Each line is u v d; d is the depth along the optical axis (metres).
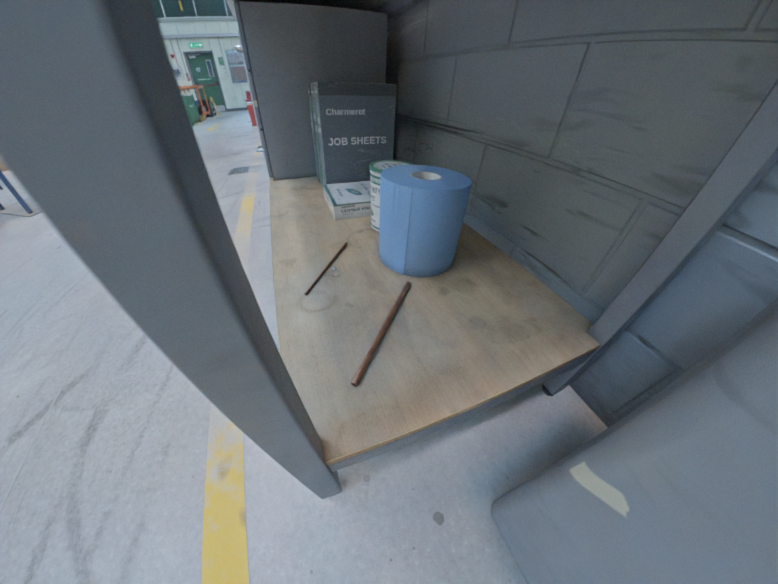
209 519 0.377
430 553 0.363
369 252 0.629
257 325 0.126
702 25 0.246
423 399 0.347
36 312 0.709
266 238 1.104
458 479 0.447
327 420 0.320
